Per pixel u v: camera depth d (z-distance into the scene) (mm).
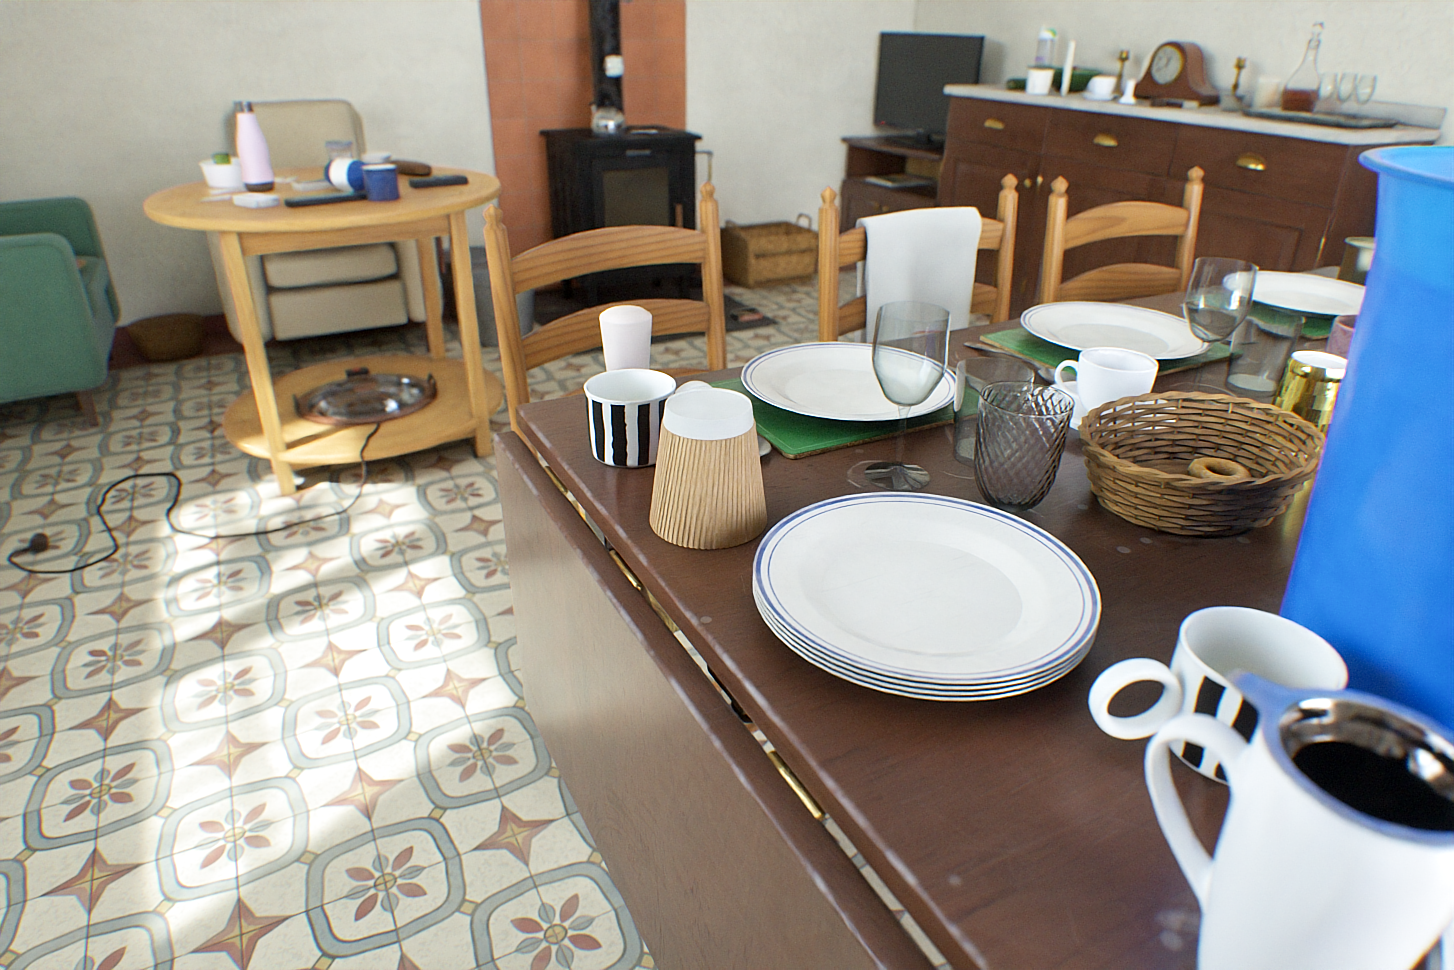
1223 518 764
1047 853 485
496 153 3868
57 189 3198
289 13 3317
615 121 3599
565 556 851
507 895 1331
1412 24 2659
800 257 4344
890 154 4768
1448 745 350
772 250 4252
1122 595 706
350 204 2218
